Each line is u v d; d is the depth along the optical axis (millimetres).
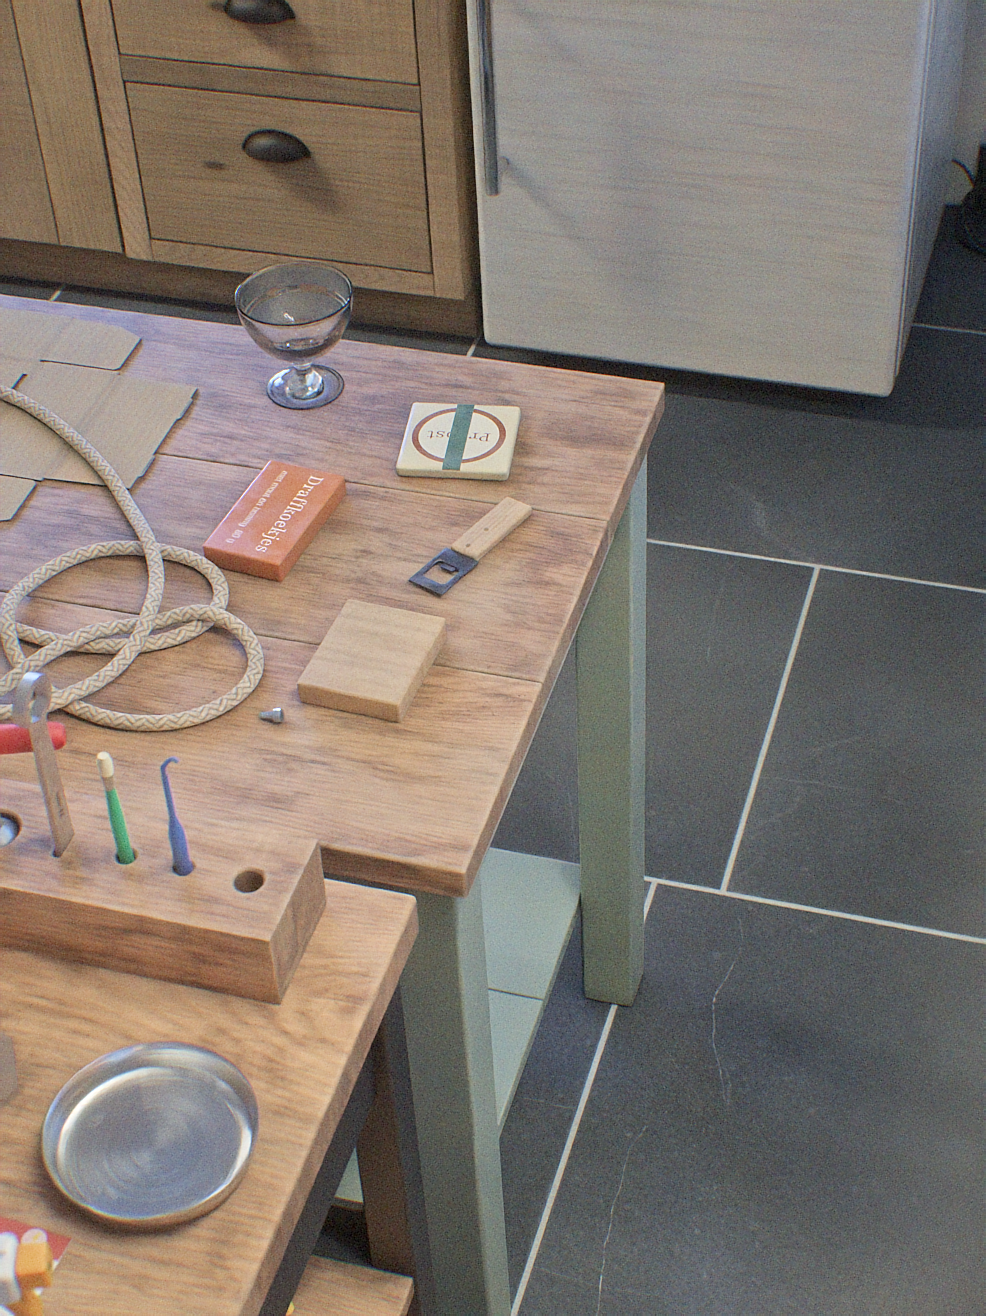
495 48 2927
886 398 3220
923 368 3272
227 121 3174
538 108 2970
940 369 3268
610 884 2278
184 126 3201
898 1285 2142
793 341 3107
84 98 3217
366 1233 1664
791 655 2820
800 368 3135
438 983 1613
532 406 1893
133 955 1353
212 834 1368
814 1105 2304
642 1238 2193
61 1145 1268
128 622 1680
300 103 3119
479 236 3144
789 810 2618
